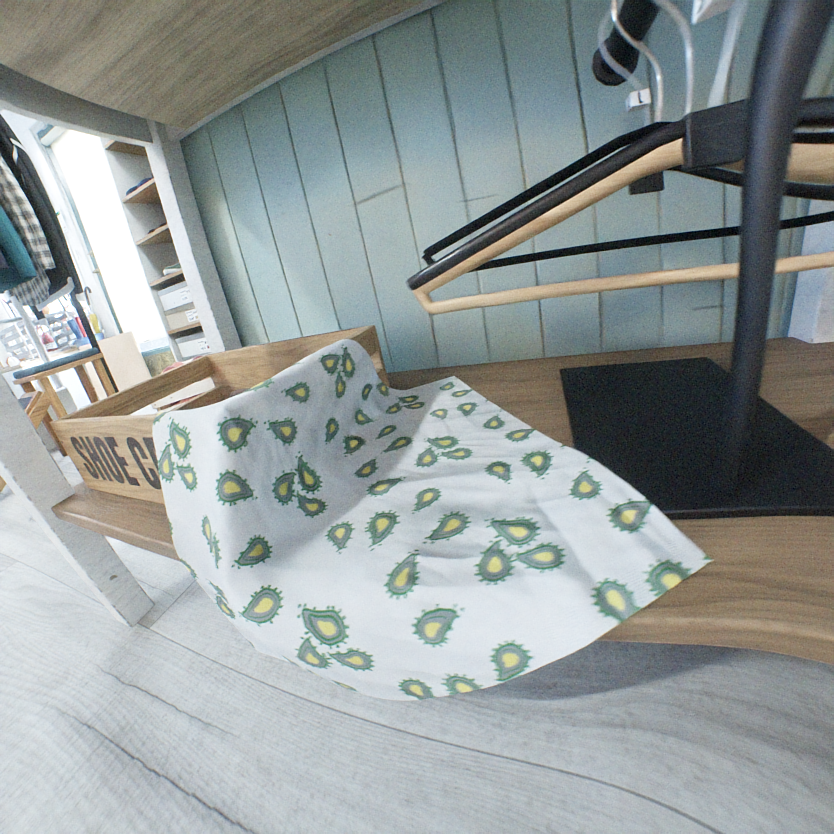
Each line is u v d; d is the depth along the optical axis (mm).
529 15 345
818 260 184
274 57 386
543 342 514
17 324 2228
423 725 272
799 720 217
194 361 531
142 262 1706
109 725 303
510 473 260
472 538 207
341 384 350
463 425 350
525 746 240
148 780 258
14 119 1965
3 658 402
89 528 320
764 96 110
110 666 364
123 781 261
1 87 342
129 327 2417
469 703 283
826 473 166
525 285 485
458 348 555
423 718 278
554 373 430
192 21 299
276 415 263
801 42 102
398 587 183
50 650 398
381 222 511
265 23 325
